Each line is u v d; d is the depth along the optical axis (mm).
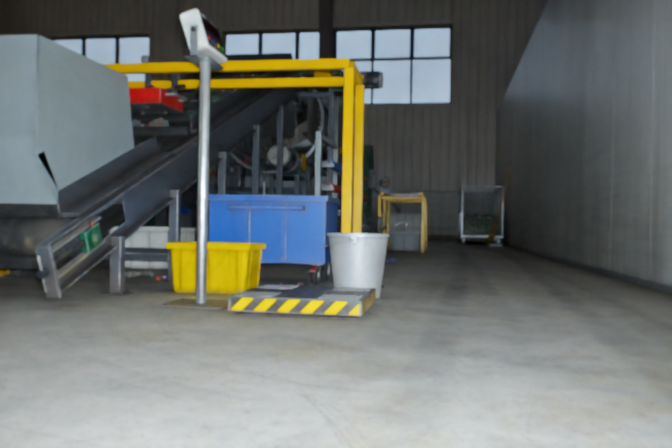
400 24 16568
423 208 8159
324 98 9255
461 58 16338
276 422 1136
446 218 16375
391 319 2410
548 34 8130
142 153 3562
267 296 2446
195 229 5024
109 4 17881
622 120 4629
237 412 1191
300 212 3677
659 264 3776
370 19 16702
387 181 15288
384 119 16648
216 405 1234
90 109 3033
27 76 2663
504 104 14197
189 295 3077
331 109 6665
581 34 6112
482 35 16255
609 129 4994
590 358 1749
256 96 5378
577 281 4319
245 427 1105
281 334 2039
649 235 3970
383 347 1853
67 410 1184
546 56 8262
